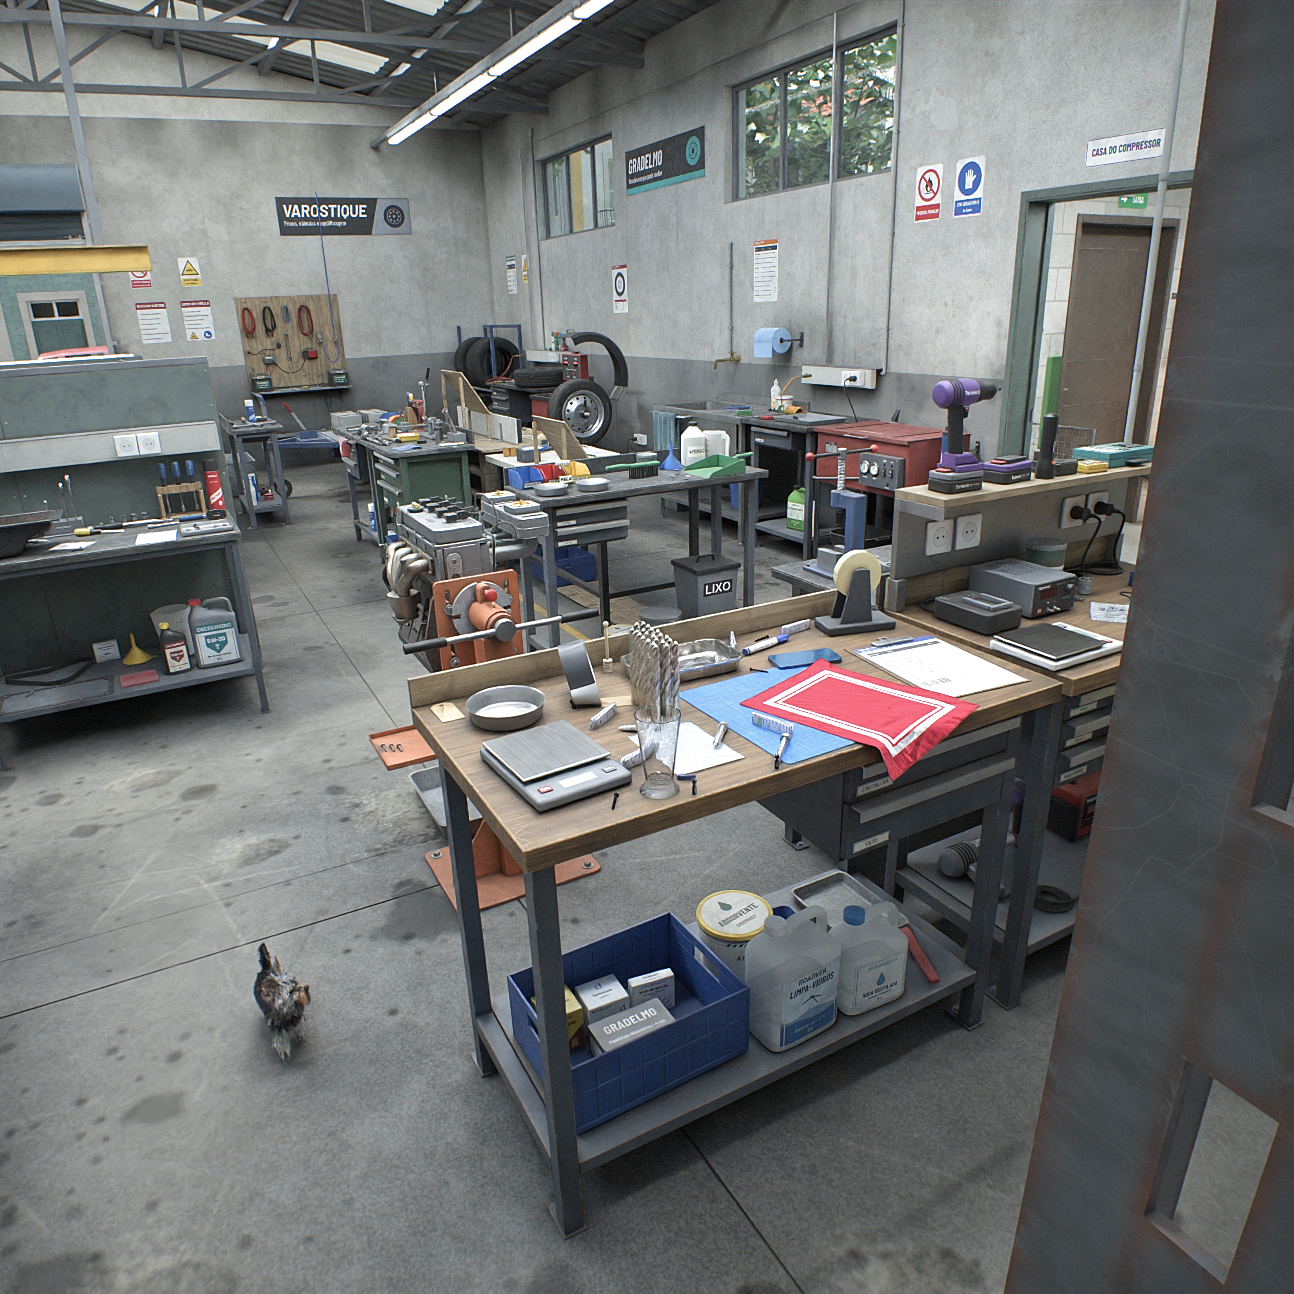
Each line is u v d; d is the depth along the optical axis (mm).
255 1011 2275
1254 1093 80
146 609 4195
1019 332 4821
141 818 3192
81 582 4032
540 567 5797
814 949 1836
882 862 2800
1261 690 73
